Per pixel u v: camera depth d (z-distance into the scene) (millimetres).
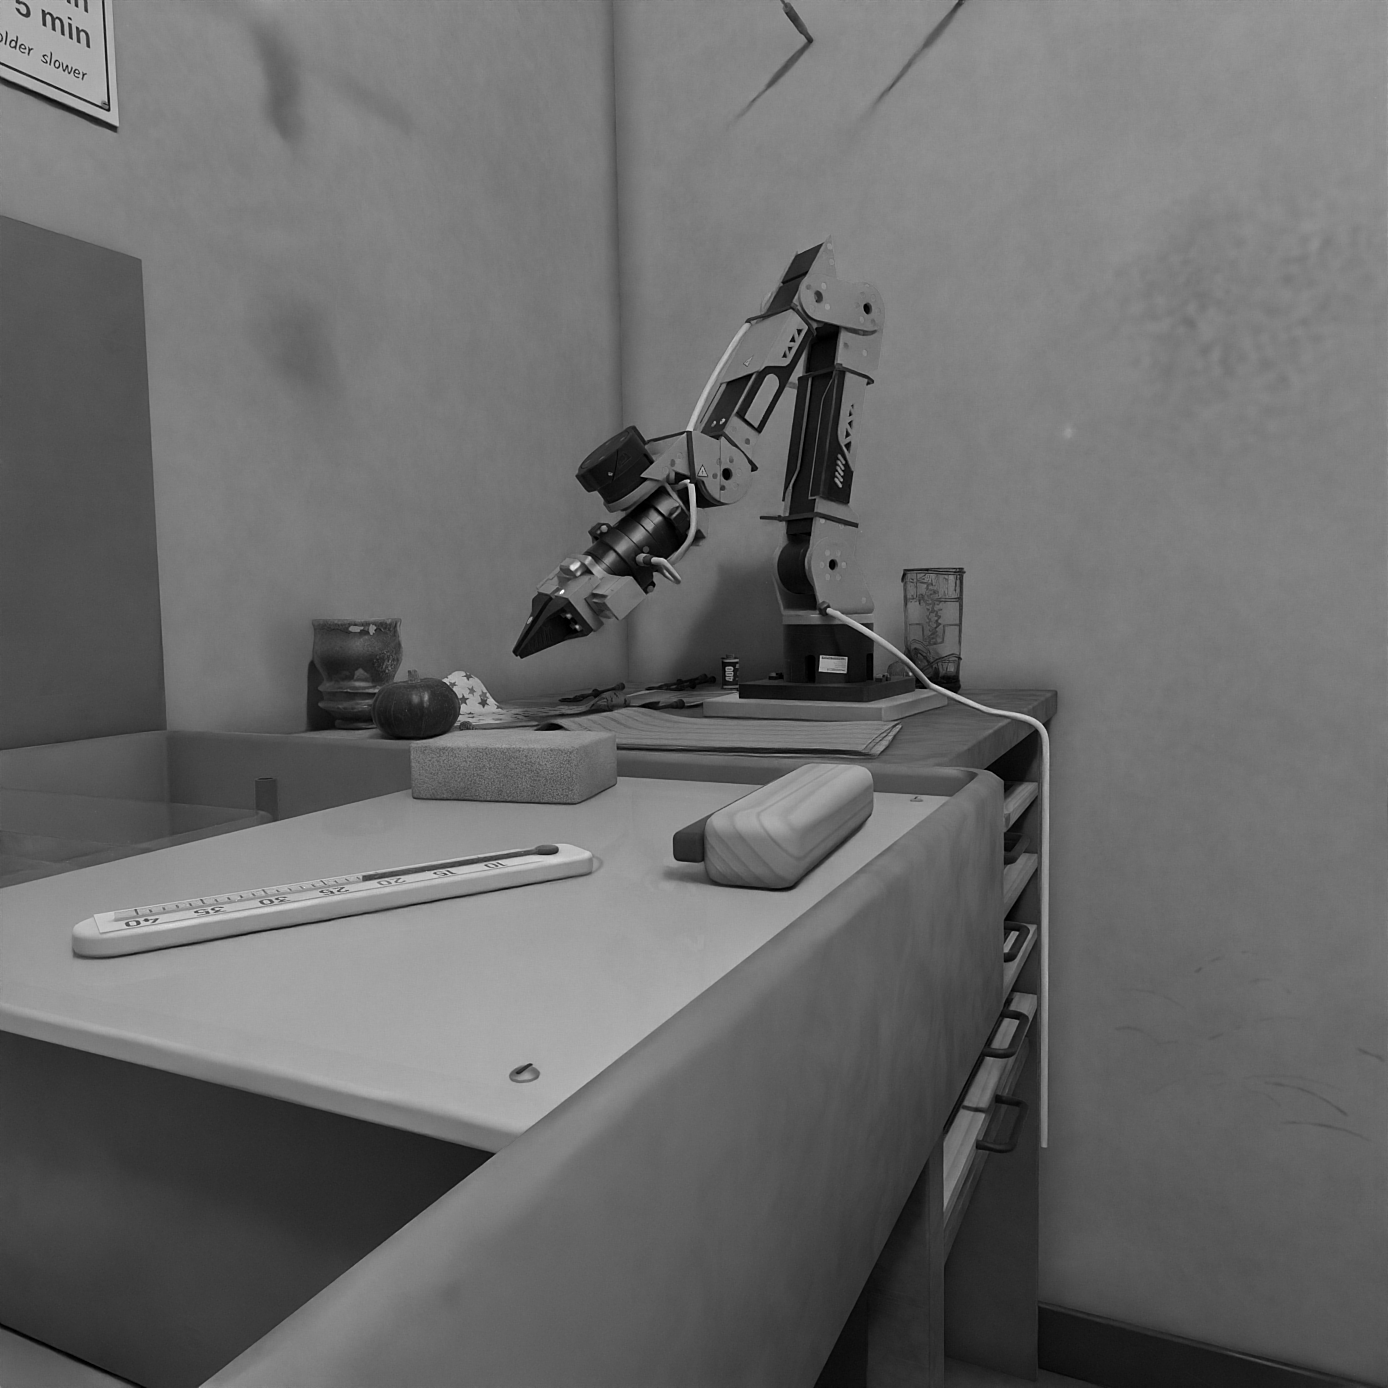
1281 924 1256
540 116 1380
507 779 581
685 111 1506
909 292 1389
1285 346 1212
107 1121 292
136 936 333
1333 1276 1259
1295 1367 1277
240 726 965
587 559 947
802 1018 292
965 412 1370
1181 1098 1318
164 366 890
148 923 338
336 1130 255
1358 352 1182
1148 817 1311
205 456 927
